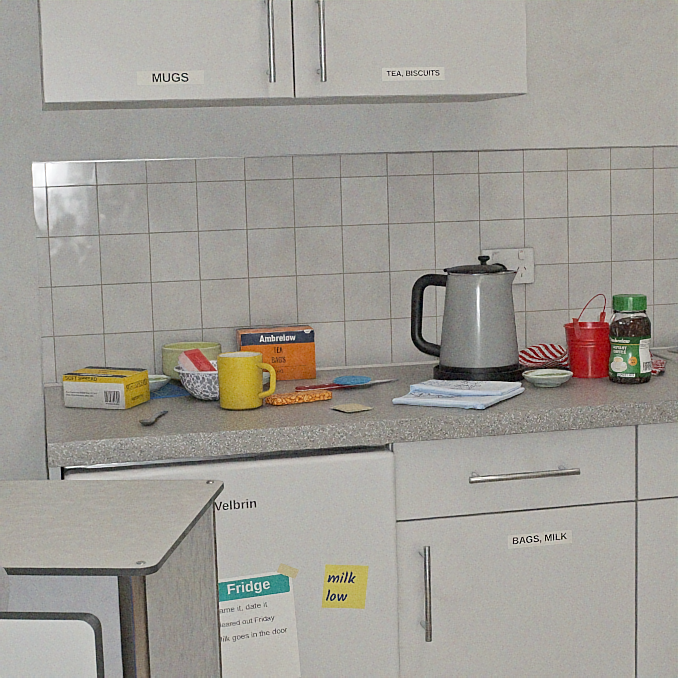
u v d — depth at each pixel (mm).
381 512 2357
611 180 3031
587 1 2982
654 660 2545
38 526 1798
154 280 2842
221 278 2871
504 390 2501
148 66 2486
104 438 2249
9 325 2797
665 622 2541
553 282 3028
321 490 2330
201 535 1955
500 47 2622
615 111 3024
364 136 2910
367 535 2356
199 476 2283
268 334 2792
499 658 2477
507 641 2477
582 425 2419
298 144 2883
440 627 2446
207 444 2280
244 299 2886
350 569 2356
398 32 2577
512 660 2483
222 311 2879
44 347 2809
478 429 2378
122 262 2824
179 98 2504
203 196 2844
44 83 2451
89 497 1951
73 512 1867
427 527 2420
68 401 2558
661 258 3076
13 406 2816
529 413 2395
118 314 2834
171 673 1757
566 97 2996
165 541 1709
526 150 2982
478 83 2620
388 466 2351
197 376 2553
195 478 2282
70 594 1625
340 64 2560
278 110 2866
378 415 2387
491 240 2987
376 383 2735
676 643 2551
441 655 2453
